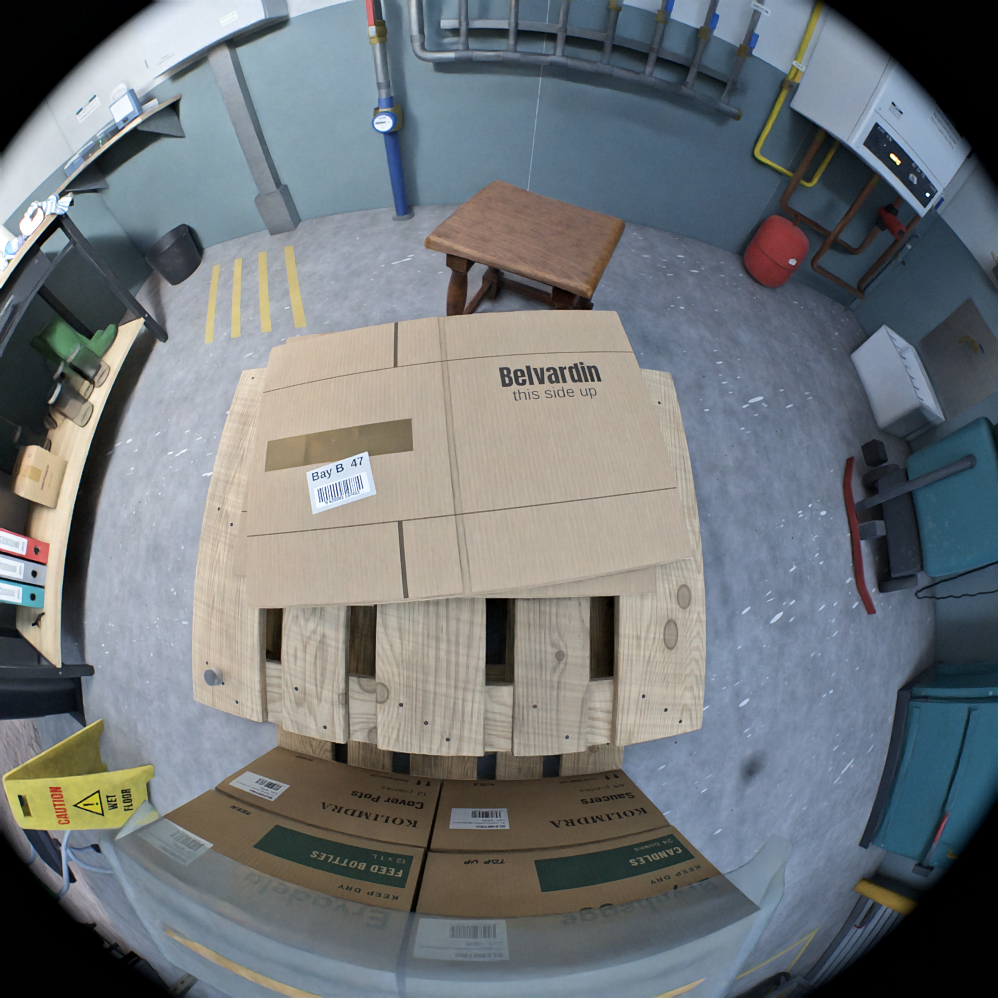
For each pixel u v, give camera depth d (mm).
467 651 430
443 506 430
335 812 407
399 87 748
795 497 968
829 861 464
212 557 449
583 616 445
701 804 675
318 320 1117
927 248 576
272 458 443
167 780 610
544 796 525
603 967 115
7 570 399
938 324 708
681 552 420
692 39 383
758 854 571
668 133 856
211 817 276
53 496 655
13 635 456
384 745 387
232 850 227
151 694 706
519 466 448
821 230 918
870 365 1092
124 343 885
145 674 725
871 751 642
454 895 256
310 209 1291
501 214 701
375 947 143
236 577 443
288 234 1314
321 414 464
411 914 217
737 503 954
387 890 246
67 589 764
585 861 316
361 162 1087
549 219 708
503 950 158
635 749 746
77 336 682
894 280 946
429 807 480
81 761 423
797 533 930
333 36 451
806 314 1293
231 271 1242
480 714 405
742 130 706
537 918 209
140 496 904
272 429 456
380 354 495
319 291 1166
